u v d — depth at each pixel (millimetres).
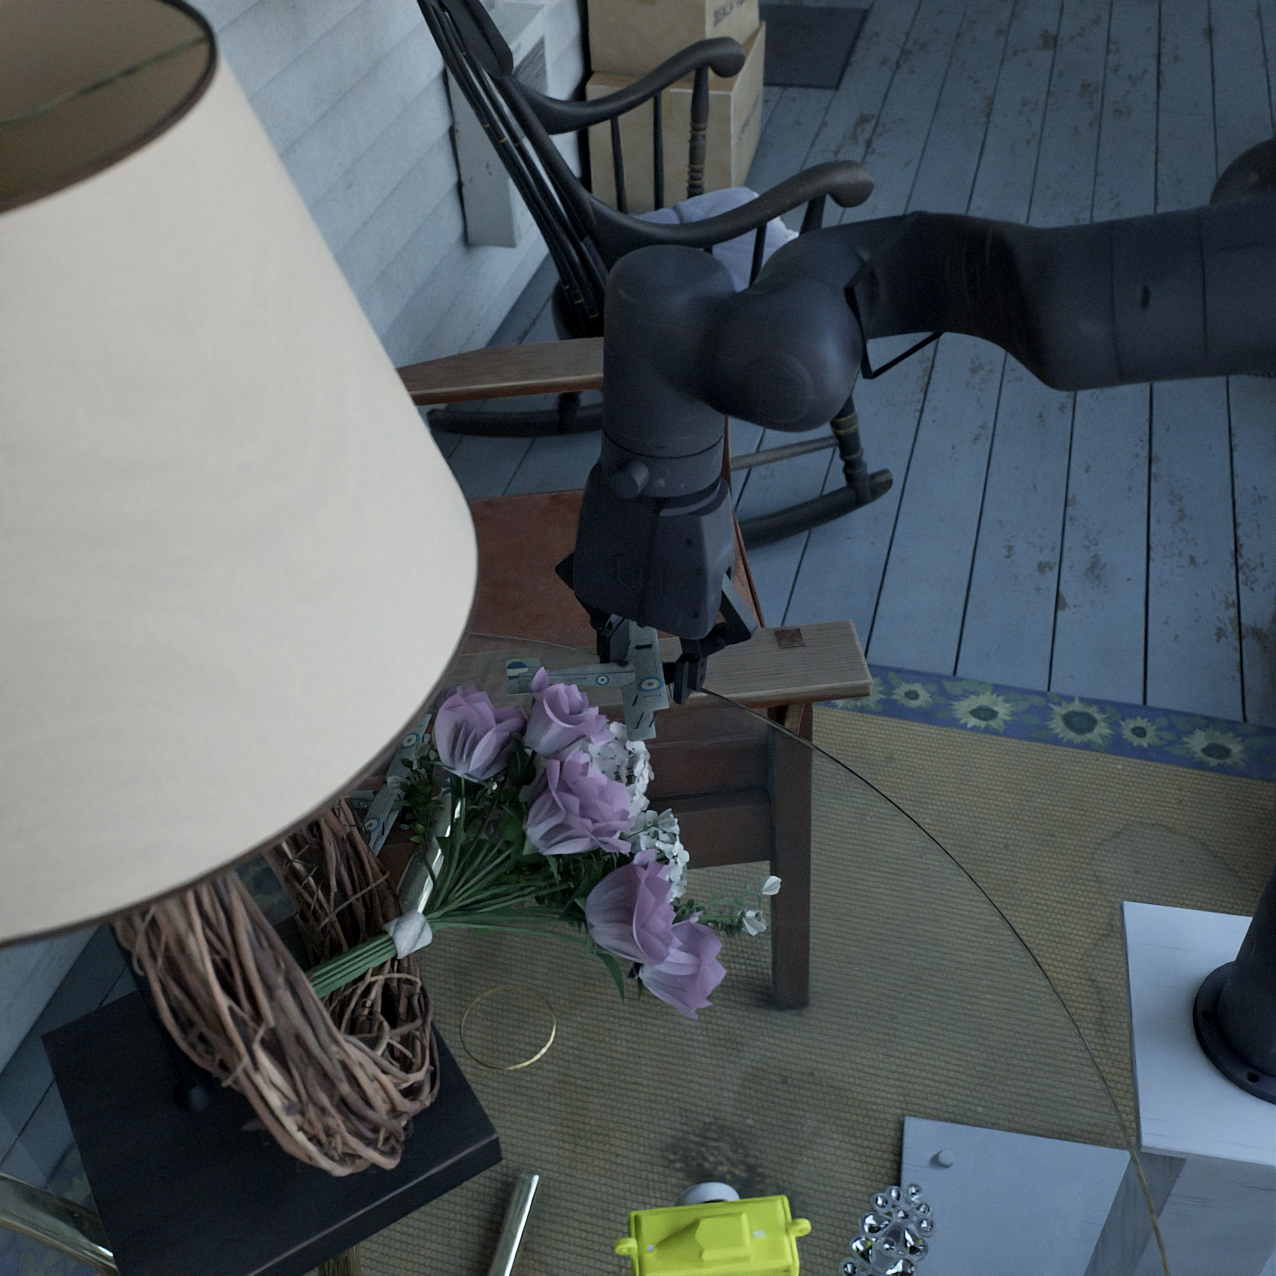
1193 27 4311
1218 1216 1179
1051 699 2236
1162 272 690
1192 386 2878
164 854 497
